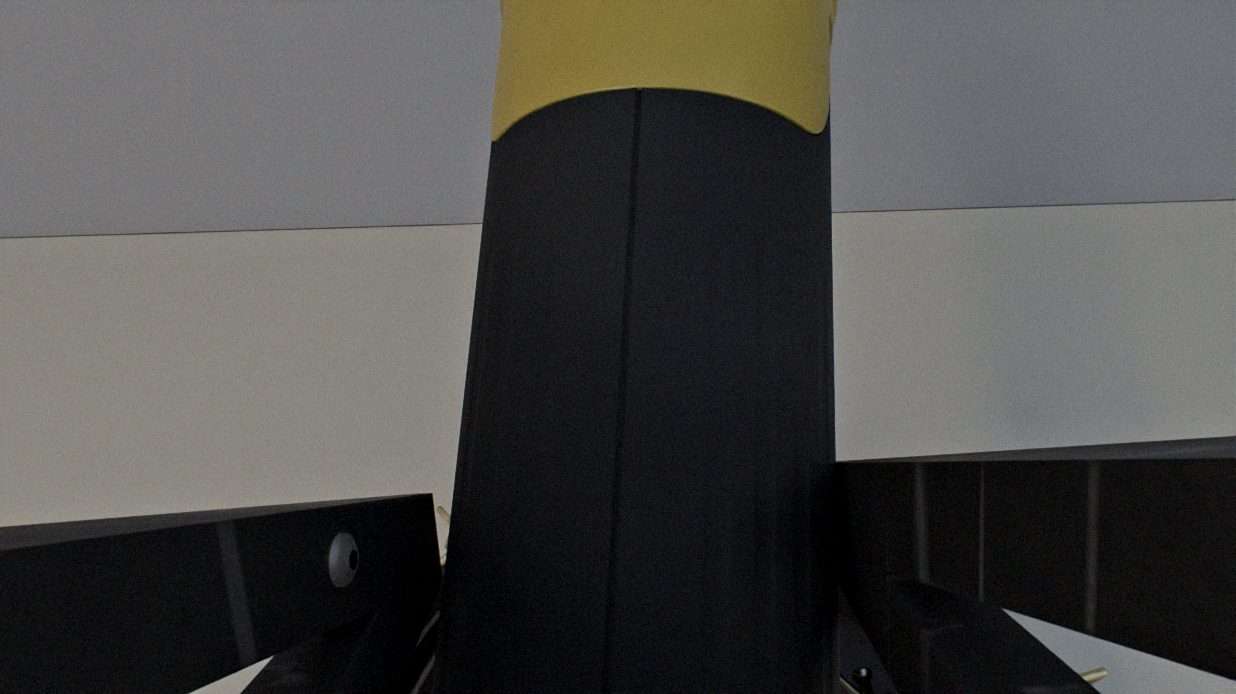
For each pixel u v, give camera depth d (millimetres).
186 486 413
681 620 73
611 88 89
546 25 96
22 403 450
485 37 358
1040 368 380
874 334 399
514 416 83
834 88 367
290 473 408
